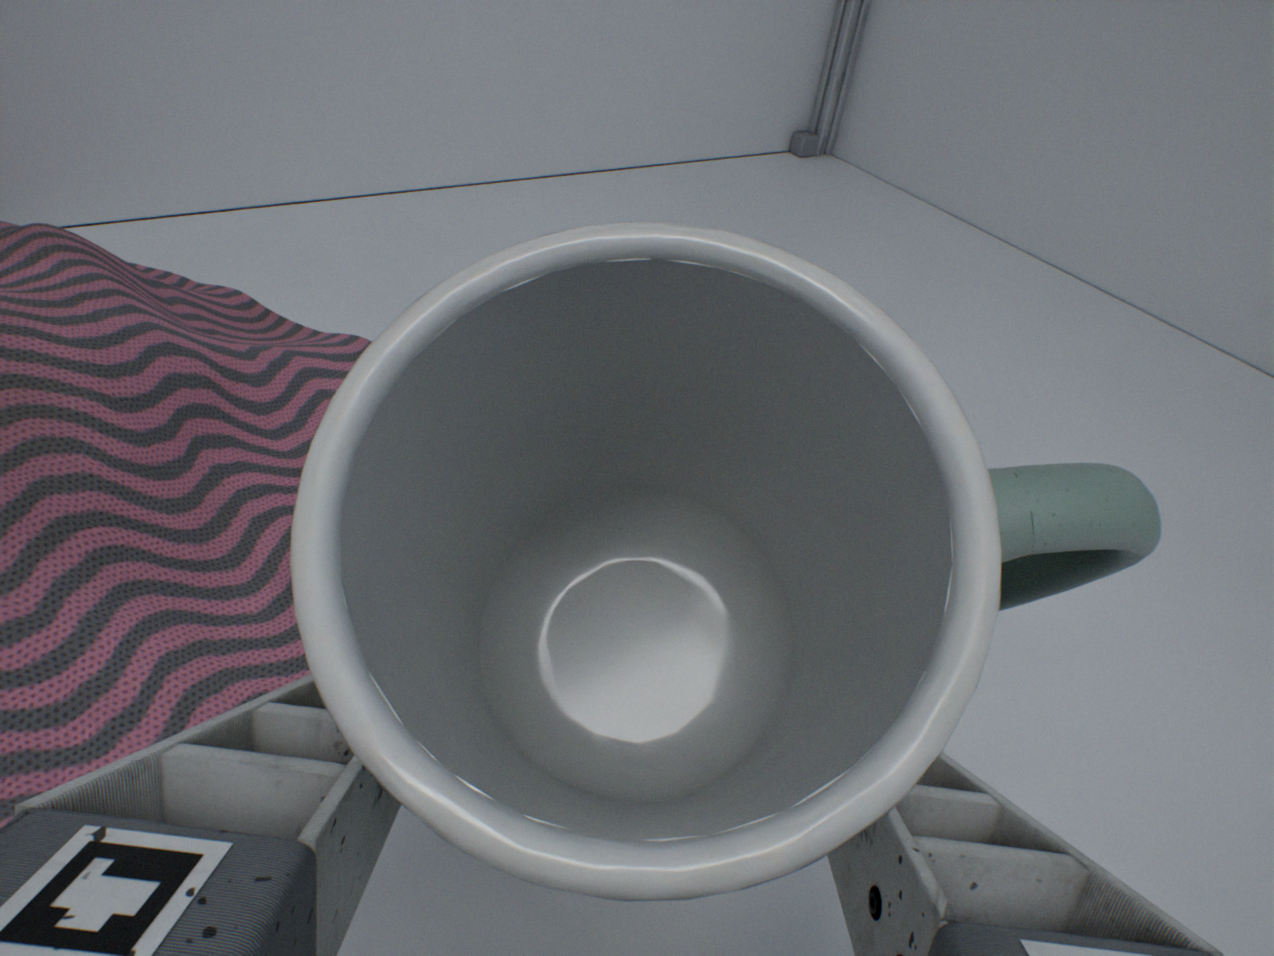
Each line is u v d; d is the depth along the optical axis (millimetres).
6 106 410
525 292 95
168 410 269
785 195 601
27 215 446
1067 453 362
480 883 195
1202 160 438
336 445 83
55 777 195
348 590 81
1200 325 463
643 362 119
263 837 89
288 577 263
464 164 553
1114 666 266
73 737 199
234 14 433
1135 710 252
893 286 489
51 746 196
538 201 551
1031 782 229
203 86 447
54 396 235
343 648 75
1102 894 104
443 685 113
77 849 84
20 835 85
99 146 441
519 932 187
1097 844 216
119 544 230
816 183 629
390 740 71
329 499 81
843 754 81
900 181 633
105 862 83
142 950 73
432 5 478
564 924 189
